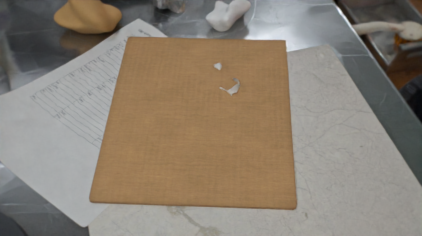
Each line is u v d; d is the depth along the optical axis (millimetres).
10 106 714
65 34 827
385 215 608
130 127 691
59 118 708
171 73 758
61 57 792
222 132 686
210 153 663
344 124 699
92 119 706
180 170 646
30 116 710
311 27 835
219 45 801
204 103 719
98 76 761
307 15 855
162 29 834
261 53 786
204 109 712
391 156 663
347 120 703
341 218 605
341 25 838
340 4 1483
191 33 827
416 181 638
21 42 815
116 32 828
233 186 630
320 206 616
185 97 727
